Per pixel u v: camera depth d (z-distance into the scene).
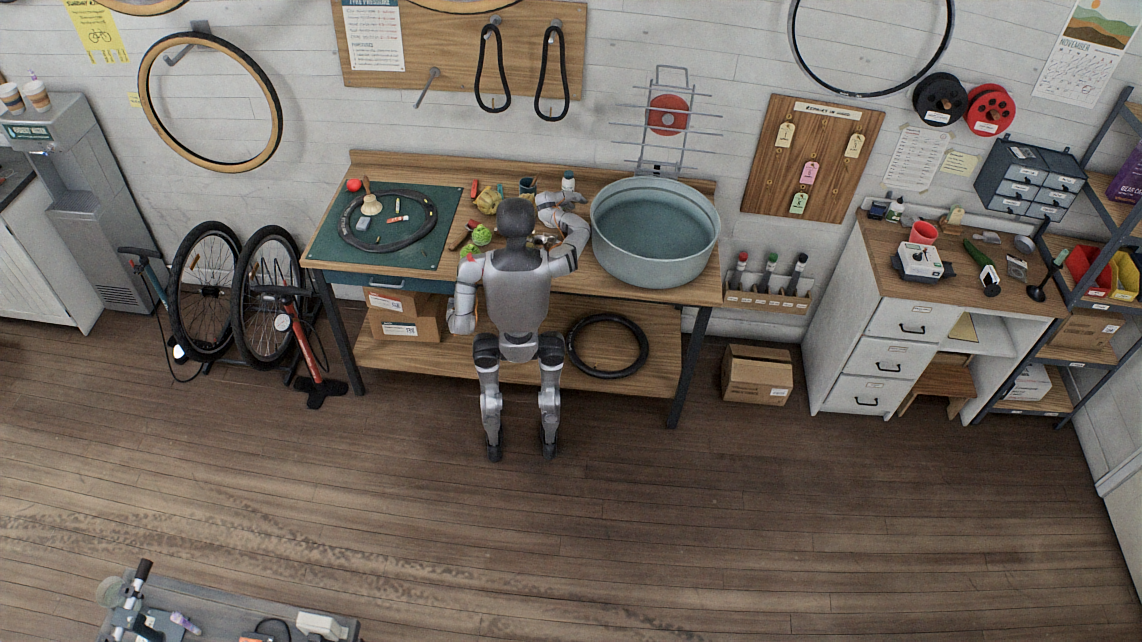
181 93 2.430
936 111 2.194
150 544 2.372
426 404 2.958
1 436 2.589
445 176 2.627
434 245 2.357
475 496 2.686
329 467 2.707
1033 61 2.083
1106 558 2.602
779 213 2.723
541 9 2.131
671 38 2.200
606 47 2.245
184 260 2.590
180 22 2.186
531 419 2.954
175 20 2.179
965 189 2.552
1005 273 2.487
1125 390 2.753
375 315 2.776
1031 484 2.862
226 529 2.466
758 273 3.005
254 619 1.462
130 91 2.419
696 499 2.748
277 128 2.423
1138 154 2.073
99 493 2.481
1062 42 2.007
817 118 2.366
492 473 2.762
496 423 2.662
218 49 2.155
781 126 2.384
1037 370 2.964
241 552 2.412
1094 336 2.639
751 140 2.490
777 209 2.708
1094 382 2.991
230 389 2.910
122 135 2.594
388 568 2.448
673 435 2.948
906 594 2.496
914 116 2.329
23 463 2.517
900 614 2.438
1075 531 2.695
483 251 2.359
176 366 2.962
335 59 2.318
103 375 2.879
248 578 2.346
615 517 2.672
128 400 2.806
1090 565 2.579
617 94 2.385
